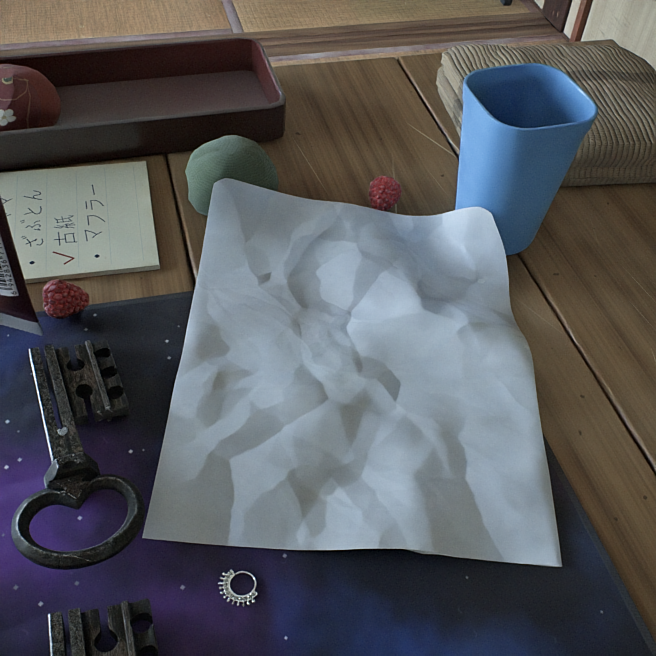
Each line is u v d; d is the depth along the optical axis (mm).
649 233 526
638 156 540
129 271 473
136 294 463
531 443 401
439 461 388
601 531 375
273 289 465
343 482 380
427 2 2306
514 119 489
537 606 345
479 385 424
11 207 503
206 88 609
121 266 472
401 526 360
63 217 499
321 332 444
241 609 337
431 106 617
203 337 435
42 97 538
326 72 643
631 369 444
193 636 329
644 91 576
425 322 438
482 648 332
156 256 479
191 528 360
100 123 525
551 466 395
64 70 592
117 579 343
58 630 313
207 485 375
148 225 498
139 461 384
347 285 464
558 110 471
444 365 430
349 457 389
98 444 389
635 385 436
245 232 485
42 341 432
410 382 424
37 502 348
